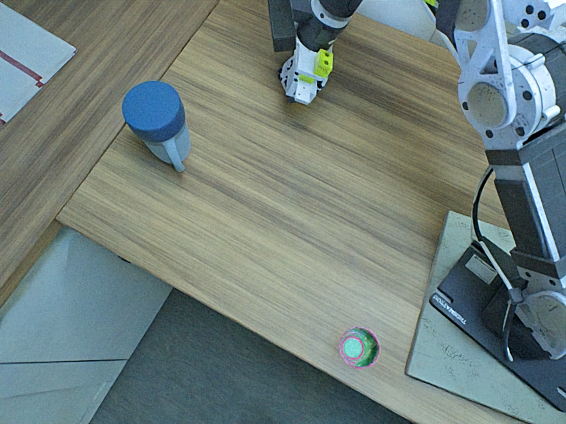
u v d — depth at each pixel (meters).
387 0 0.690
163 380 1.376
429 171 0.639
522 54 0.321
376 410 1.341
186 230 0.610
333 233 0.606
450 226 0.593
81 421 1.190
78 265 0.797
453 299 0.548
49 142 0.661
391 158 0.647
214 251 0.599
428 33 0.707
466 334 0.542
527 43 0.328
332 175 0.638
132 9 0.752
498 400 0.516
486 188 0.629
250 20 0.741
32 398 0.888
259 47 0.721
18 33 0.728
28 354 0.781
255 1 0.756
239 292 0.578
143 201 0.625
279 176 0.638
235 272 0.588
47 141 0.661
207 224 0.612
